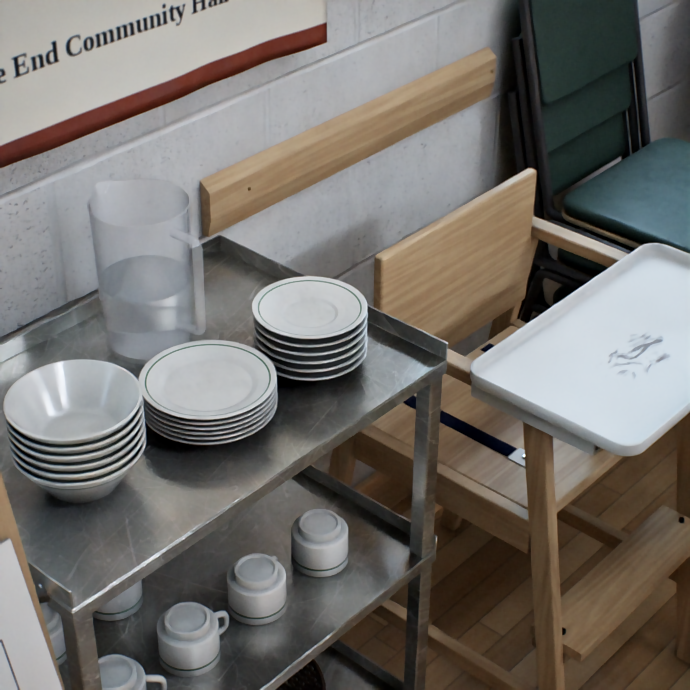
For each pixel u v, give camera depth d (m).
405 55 2.332
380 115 2.309
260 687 1.819
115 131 1.910
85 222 1.932
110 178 1.936
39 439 1.516
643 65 2.730
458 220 2.141
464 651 2.260
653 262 2.209
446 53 2.417
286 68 2.123
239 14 1.954
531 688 2.196
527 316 2.675
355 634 2.552
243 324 1.920
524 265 2.347
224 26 1.942
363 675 2.276
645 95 2.748
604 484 2.907
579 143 2.695
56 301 1.947
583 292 2.119
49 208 1.874
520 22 2.454
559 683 2.132
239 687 1.819
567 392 1.921
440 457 2.137
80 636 1.501
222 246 2.076
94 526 1.579
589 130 2.712
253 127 2.117
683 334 2.042
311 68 2.166
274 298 1.832
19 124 1.738
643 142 2.785
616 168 2.644
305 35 2.066
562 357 1.991
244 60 1.998
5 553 1.255
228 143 2.089
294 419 1.744
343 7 2.169
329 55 2.187
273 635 1.895
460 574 2.683
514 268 2.326
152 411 1.690
